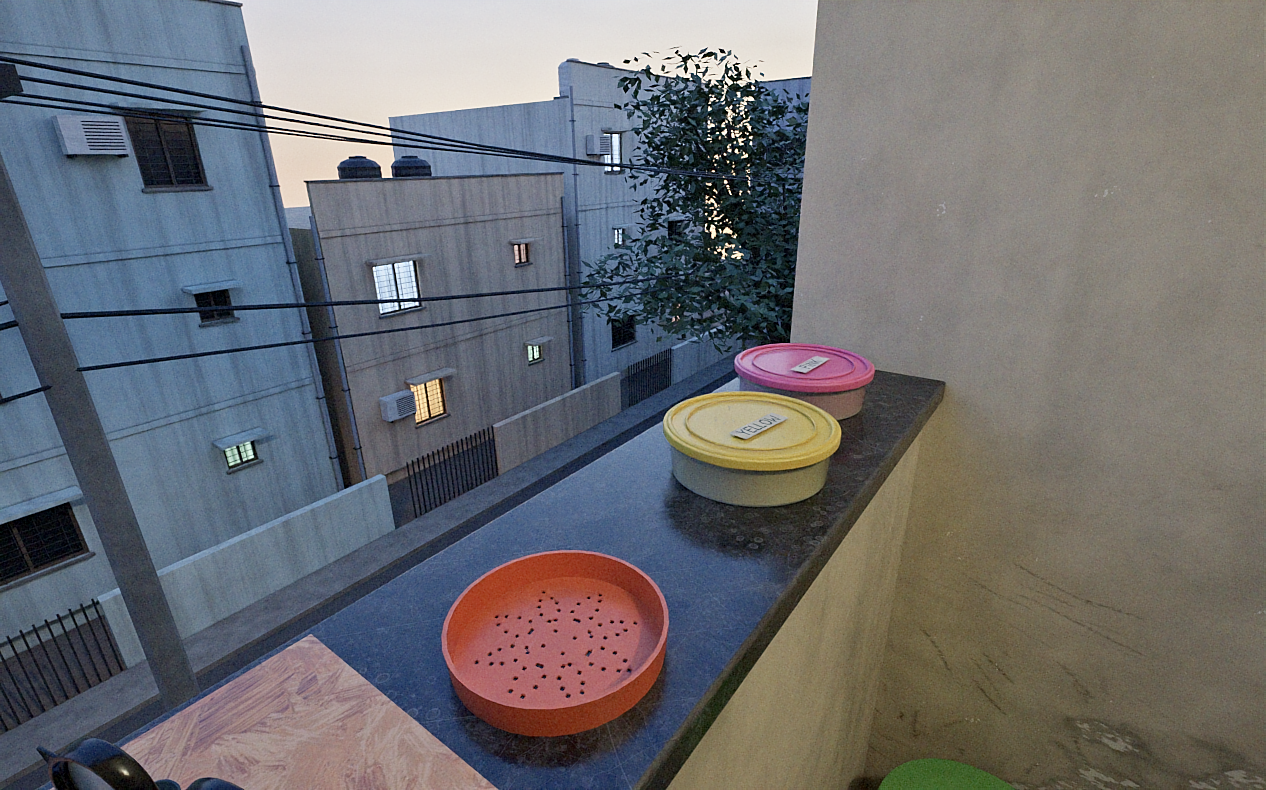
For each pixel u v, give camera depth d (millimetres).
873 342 886
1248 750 760
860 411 745
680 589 441
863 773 1137
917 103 763
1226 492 697
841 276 885
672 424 589
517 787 303
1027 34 681
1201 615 747
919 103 762
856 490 568
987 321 790
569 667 373
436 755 318
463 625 405
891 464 646
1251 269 631
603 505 552
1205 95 613
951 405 847
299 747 324
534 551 488
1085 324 729
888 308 859
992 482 846
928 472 895
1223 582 724
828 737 783
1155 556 757
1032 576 851
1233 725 761
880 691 1060
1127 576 782
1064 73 672
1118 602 797
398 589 447
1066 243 716
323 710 345
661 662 369
